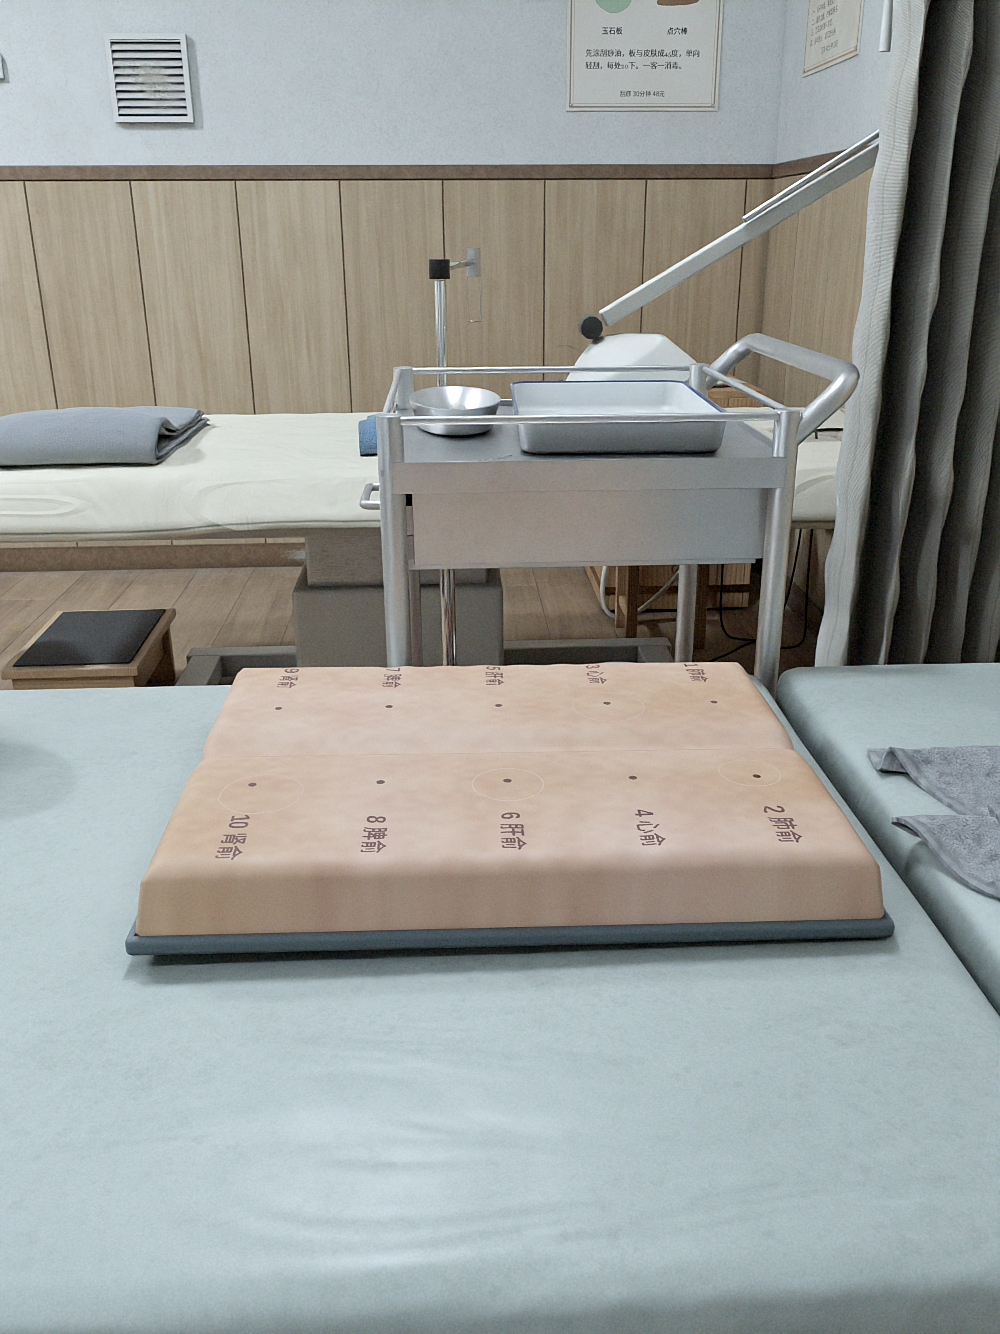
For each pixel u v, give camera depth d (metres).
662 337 1.603
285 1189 0.514
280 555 3.686
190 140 3.239
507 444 1.187
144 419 2.064
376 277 3.397
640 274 3.434
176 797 0.873
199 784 0.754
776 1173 0.521
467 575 2.270
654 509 1.116
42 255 3.325
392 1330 0.462
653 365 1.437
